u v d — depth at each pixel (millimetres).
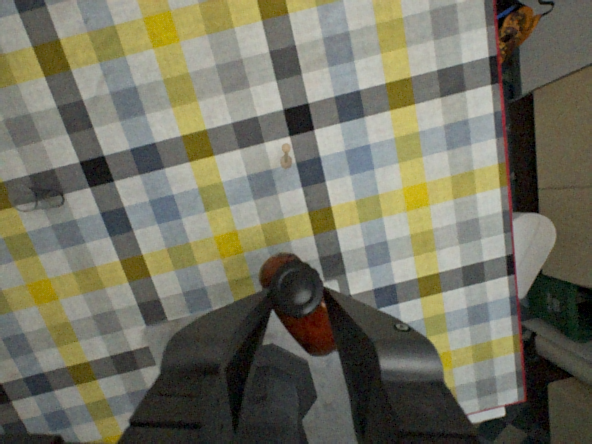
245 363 94
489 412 461
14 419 417
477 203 382
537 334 1337
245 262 384
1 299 378
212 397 57
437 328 420
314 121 349
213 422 58
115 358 404
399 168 367
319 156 359
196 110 340
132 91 332
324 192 369
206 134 347
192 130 345
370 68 340
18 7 309
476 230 390
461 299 411
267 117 346
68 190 353
